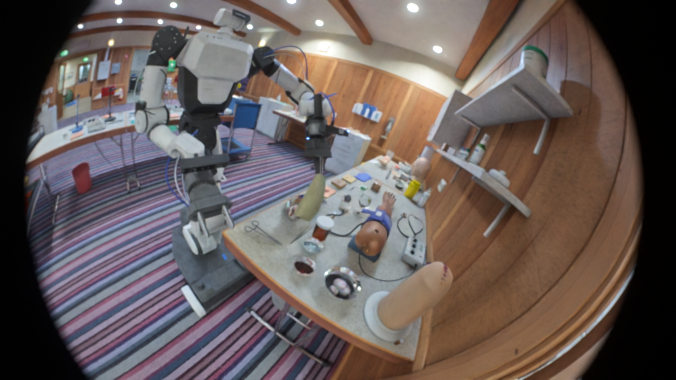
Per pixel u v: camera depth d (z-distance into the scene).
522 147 0.375
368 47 2.635
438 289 0.322
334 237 0.723
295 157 3.371
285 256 0.550
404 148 2.999
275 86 3.779
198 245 0.801
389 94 2.807
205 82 0.415
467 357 0.188
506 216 0.368
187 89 0.394
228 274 0.876
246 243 0.528
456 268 0.509
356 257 0.665
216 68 0.408
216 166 0.369
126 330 0.284
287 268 0.513
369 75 2.836
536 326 0.093
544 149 0.252
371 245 0.622
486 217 0.484
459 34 1.181
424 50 2.093
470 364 0.165
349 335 0.391
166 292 0.674
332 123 0.563
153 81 0.280
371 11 1.561
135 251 0.712
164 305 0.600
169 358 0.361
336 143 3.041
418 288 0.354
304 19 2.359
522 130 0.389
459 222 0.690
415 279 0.378
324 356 0.789
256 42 3.605
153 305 0.548
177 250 0.826
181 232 0.928
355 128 3.289
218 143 0.636
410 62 2.431
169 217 1.135
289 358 0.714
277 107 3.452
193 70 0.349
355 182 1.327
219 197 0.389
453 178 1.061
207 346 0.564
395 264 0.700
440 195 1.217
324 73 3.182
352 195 1.120
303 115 0.625
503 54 0.627
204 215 0.352
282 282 0.463
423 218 1.232
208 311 0.749
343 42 2.783
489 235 0.418
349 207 0.923
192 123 0.480
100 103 1.646
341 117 3.340
